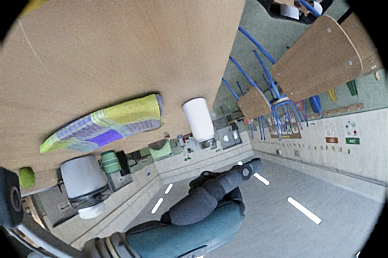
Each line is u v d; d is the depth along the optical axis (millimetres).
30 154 127
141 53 88
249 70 1947
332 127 1528
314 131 2191
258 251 1363
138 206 4832
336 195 1200
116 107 150
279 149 4261
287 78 340
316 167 2274
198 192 98
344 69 104
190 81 176
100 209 404
